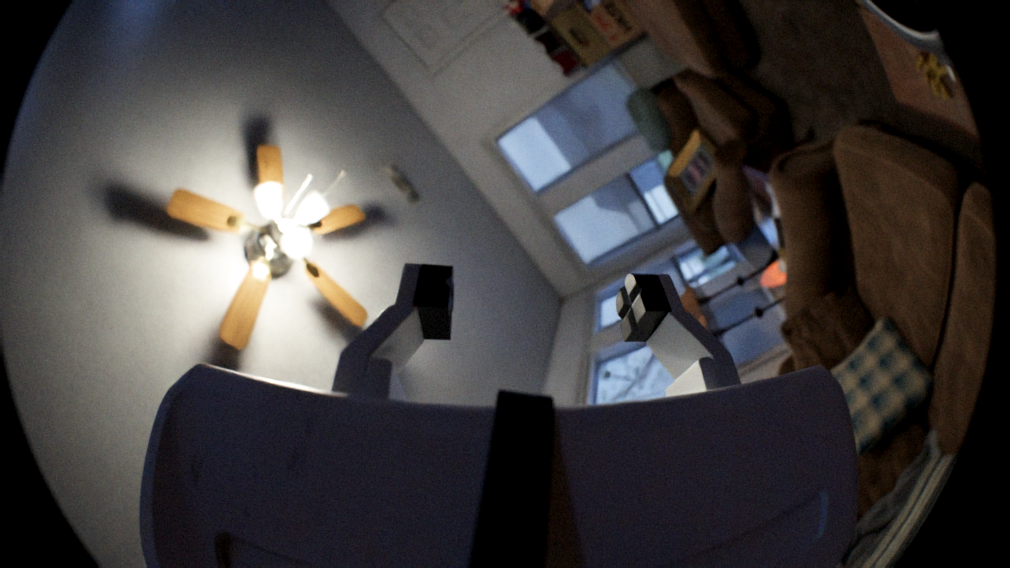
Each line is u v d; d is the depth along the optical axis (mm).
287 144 1659
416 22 2665
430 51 2791
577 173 3002
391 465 51
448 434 57
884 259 455
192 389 52
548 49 2266
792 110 1178
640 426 59
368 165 2189
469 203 3080
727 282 2042
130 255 729
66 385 298
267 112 1601
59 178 387
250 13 1684
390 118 2694
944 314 183
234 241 1191
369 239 1903
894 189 329
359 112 2371
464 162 3256
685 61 1427
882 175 367
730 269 2118
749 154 1393
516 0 1768
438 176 2873
